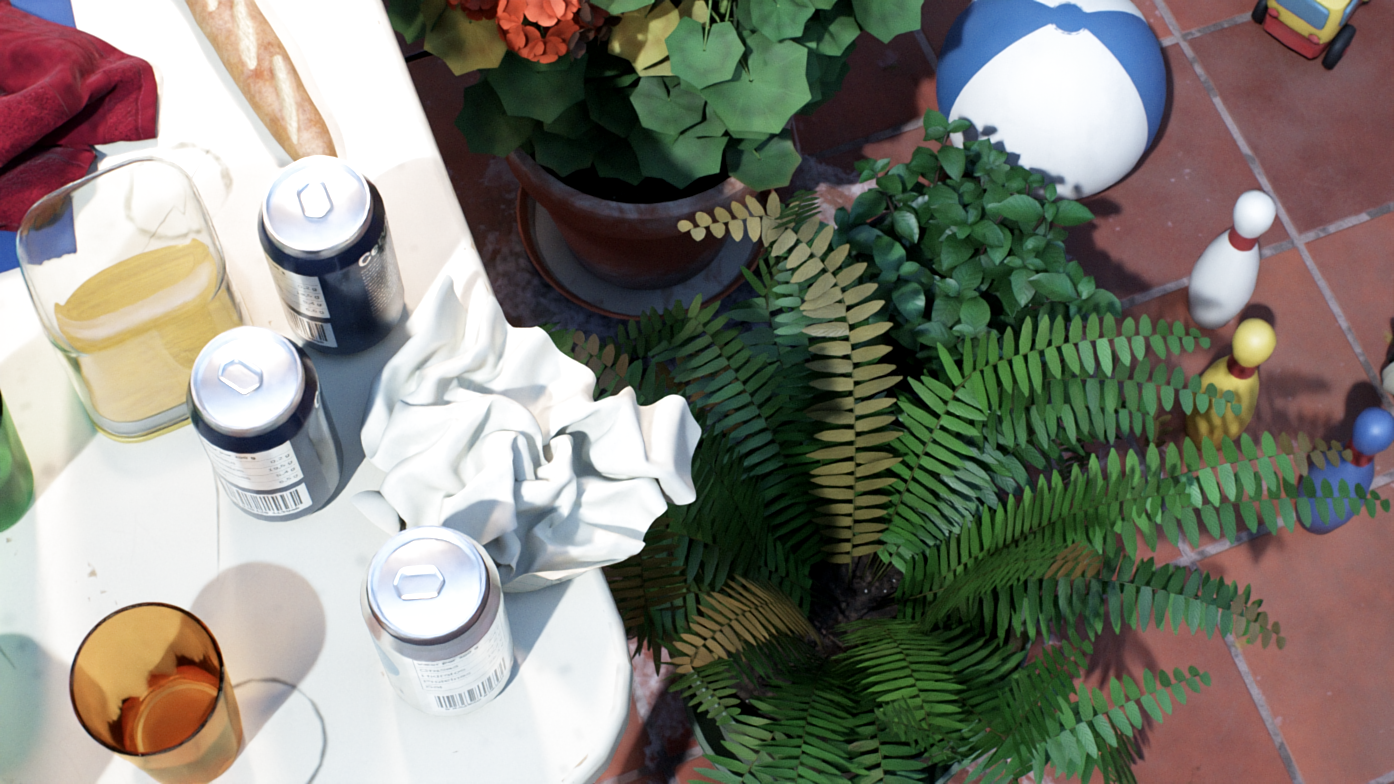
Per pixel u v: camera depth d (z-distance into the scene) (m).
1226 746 1.768
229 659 1.064
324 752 1.043
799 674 1.515
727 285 1.939
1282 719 1.778
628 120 1.653
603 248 1.838
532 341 1.124
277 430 1.001
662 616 1.483
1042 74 1.818
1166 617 1.817
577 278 1.948
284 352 1.013
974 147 1.768
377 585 0.963
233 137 1.196
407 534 0.973
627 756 1.763
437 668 0.971
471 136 1.667
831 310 1.474
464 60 1.556
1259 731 1.773
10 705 1.051
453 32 1.556
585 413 1.091
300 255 1.039
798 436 1.534
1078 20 1.824
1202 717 1.779
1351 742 1.769
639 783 1.753
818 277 1.477
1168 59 2.066
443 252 1.165
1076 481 1.460
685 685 1.307
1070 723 1.424
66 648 1.065
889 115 2.034
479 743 1.046
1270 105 2.044
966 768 1.759
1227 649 1.805
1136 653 1.803
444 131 2.023
